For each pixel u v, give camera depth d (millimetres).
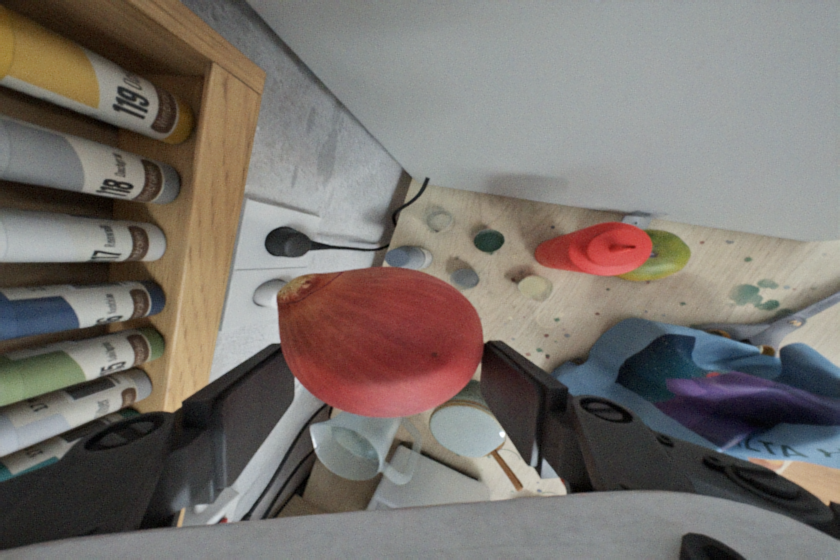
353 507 505
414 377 63
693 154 153
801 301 273
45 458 112
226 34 144
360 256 403
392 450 458
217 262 117
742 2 73
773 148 133
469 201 360
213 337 132
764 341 275
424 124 190
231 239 119
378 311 65
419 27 106
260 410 67
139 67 104
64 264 120
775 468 272
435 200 374
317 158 241
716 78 99
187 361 124
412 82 143
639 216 299
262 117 180
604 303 328
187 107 100
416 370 63
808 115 107
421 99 158
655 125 135
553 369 357
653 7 80
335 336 63
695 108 117
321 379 64
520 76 121
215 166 100
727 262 286
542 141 177
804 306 273
